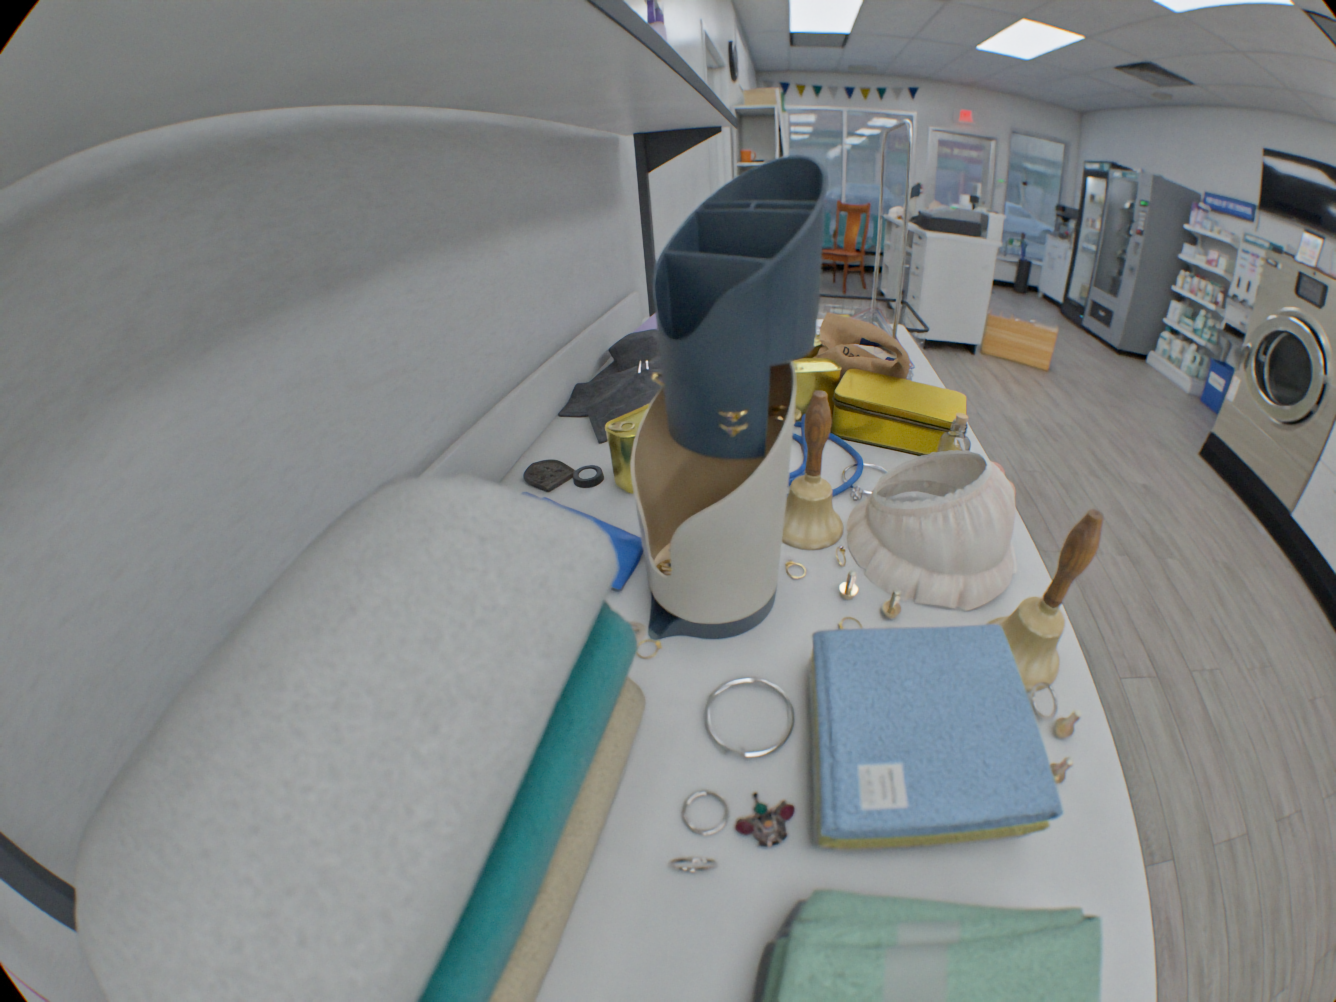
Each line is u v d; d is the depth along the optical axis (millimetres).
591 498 594
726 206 307
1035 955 131
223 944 67
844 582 442
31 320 104
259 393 302
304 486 358
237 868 89
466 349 575
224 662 156
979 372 3058
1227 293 2156
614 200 995
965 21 2296
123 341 179
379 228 394
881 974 145
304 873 99
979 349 3464
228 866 88
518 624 191
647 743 337
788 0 2468
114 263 156
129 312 178
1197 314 2796
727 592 375
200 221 212
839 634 342
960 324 3222
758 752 320
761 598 399
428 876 116
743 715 351
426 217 457
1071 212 4373
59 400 138
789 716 342
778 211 267
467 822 136
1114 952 153
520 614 195
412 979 98
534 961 187
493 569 206
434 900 115
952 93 4349
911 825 224
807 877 249
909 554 422
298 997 69
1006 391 2794
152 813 92
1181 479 1897
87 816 126
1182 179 2532
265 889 88
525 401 689
